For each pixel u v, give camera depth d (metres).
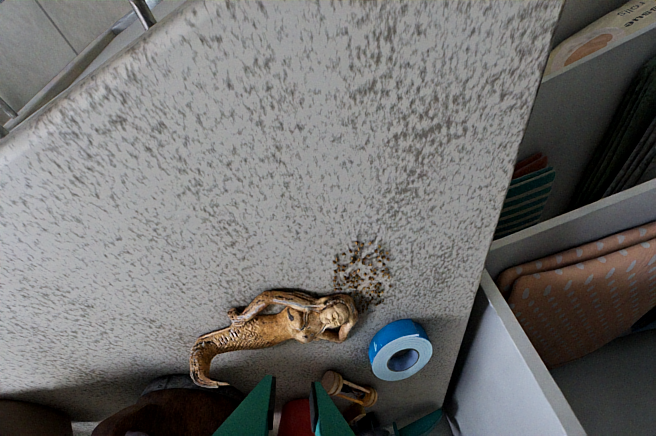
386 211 0.138
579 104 0.374
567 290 0.278
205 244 0.136
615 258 0.257
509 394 0.252
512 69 0.098
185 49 0.081
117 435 0.167
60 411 0.254
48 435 0.231
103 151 0.098
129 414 0.178
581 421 0.488
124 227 0.122
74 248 0.126
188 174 0.109
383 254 0.161
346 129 0.105
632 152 0.386
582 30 0.469
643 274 0.275
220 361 0.229
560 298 0.289
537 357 0.209
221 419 0.229
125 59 0.082
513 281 0.290
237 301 0.173
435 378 0.351
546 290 0.276
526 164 0.422
